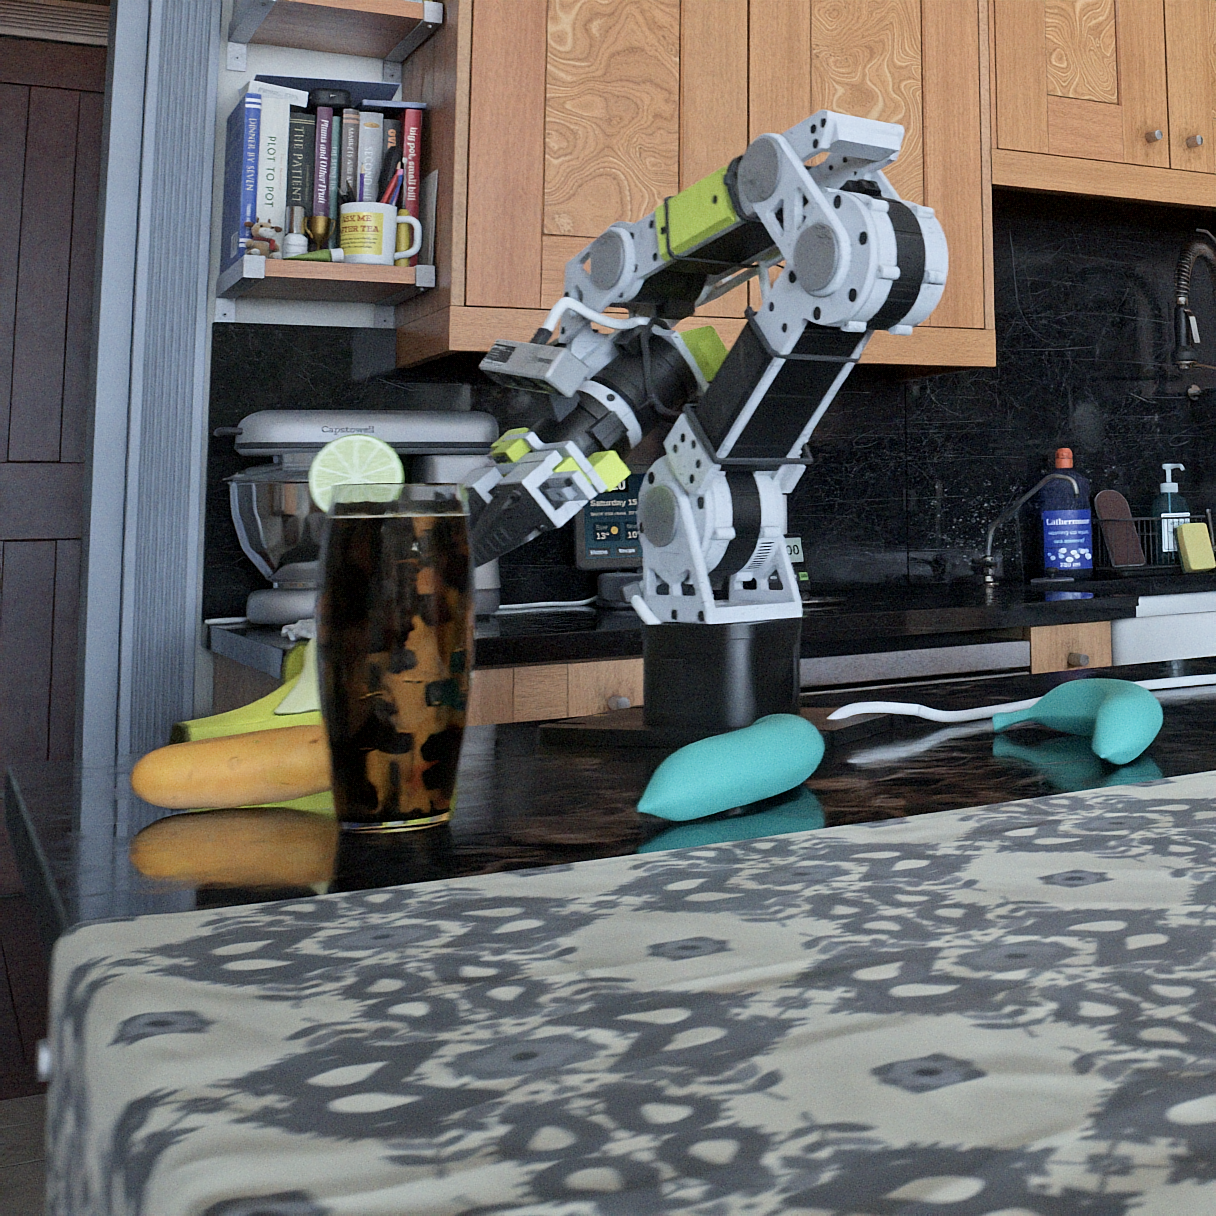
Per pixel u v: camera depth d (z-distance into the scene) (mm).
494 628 2201
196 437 2447
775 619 1108
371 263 2407
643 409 1171
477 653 2035
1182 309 3289
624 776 931
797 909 607
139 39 2487
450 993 504
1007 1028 461
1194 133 3243
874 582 3072
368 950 556
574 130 2529
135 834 772
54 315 3814
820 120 1036
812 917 594
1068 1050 440
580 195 2521
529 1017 479
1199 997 485
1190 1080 414
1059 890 627
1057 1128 384
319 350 2566
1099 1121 388
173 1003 483
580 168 2527
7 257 3781
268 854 724
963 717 1130
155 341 2435
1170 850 693
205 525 2448
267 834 771
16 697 3666
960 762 956
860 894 629
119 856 720
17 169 3816
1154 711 955
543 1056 443
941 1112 397
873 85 2846
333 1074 429
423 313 2505
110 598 2367
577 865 691
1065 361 3388
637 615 2422
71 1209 503
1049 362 3365
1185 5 3274
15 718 3659
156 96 2475
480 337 2398
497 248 2430
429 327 2469
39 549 3733
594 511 2632
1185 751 973
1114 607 2590
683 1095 412
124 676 2348
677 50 2645
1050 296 3388
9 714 3653
